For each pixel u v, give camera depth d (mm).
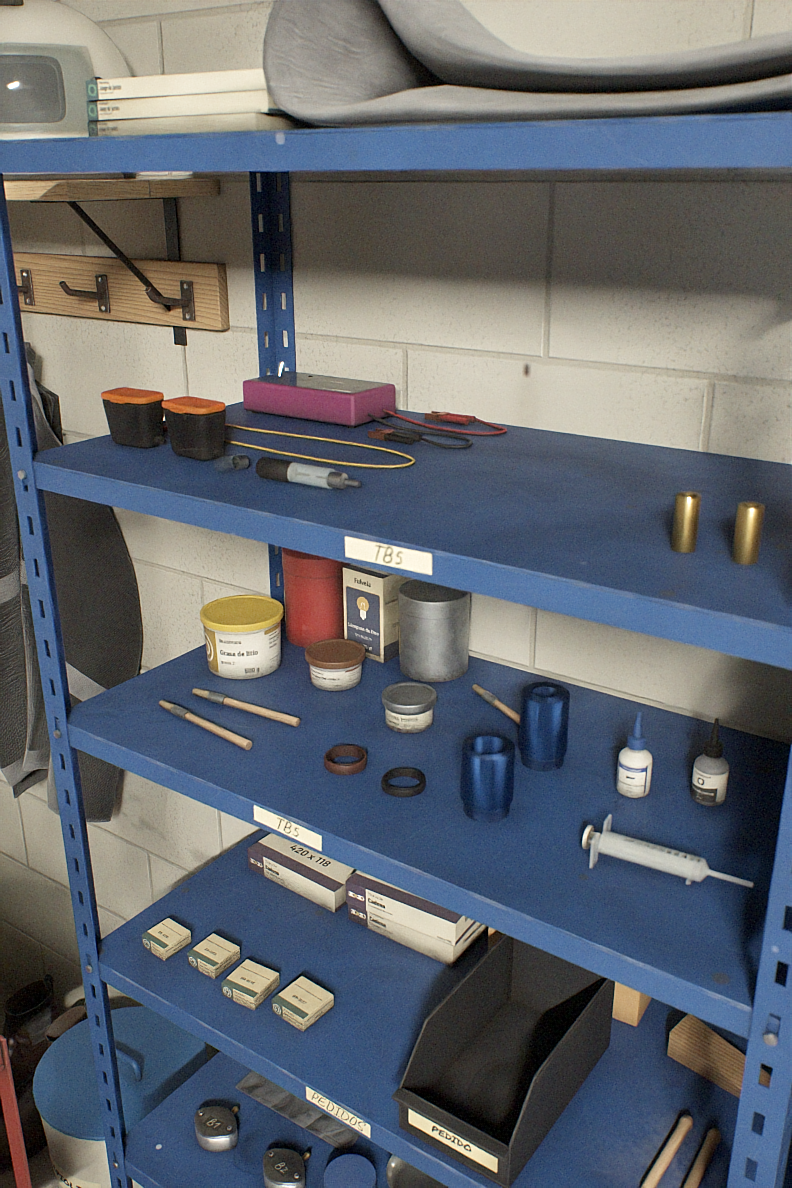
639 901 972
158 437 1217
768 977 826
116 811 2099
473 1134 1094
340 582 1463
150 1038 2028
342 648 1391
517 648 1423
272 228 1443
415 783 1162
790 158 647
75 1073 1951
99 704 1340
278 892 1555
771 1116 864
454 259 1303
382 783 1149
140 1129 1600
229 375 1576
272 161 869
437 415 1337
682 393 1189
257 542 1647
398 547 913
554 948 949
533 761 1181
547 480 1086
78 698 1871
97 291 1650
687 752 1218
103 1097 1524
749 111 726
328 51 943
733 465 1133
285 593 1493
